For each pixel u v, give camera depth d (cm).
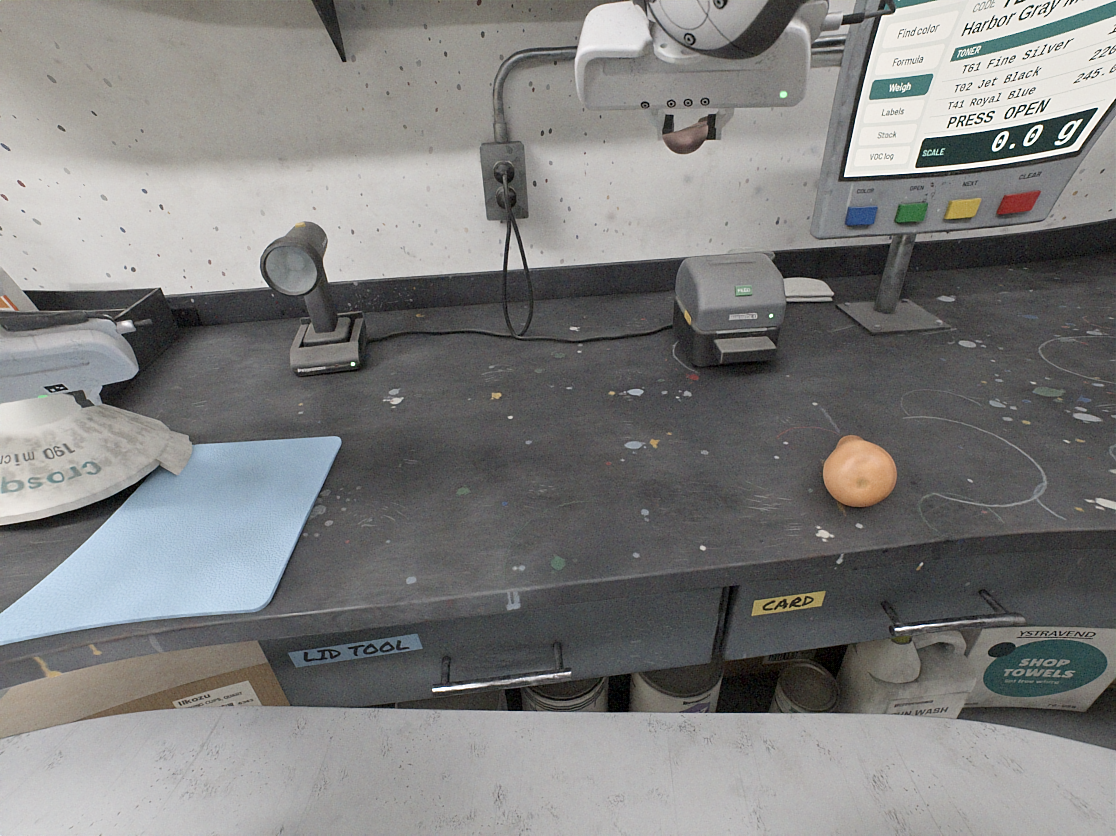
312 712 56.2
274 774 51.6
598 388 82.4
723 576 55.0
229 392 85.0
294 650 58.9
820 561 55.4
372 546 57.9
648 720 54.5
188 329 105.0
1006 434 70.0
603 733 53.7
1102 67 79.5
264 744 53.8
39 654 49.8
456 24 87.4
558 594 53.7
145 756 54.1
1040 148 83.4
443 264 106.6
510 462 68.6
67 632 51.0
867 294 107.9
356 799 49.6
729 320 81.7
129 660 98.9
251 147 92.9
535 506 62.0
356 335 90.5
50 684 97.3
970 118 79.8
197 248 100.1
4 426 60.8
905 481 63.4
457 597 52.4
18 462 60.4
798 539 56.8
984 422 72.2
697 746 52.3
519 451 70.3
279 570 55.0
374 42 87.4
